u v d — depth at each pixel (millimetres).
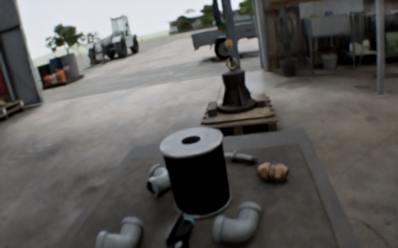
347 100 2674
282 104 2935
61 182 2049
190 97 3931
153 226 514
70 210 1647
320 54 4590
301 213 471
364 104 2477
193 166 480
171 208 563
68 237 517
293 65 4044
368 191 1305
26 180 2166
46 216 1603
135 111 3741
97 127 3341
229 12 3145
